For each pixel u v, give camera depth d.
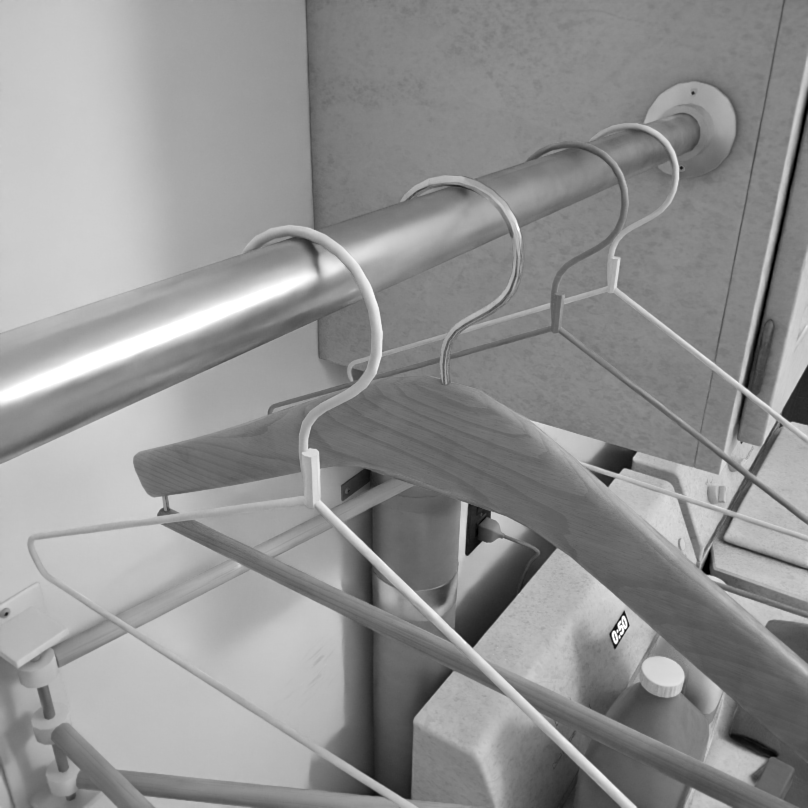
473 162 0.622
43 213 0.512
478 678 0.381
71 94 0.507
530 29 0.560
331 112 0.678
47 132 0.500
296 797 0.590
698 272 0.556
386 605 0.946
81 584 0.617
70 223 0.530
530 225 0.614
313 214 0.731
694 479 1.463
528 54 0.567
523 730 0.954
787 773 0.770
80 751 0.557
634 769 0.825
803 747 0.292
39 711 0.587
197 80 0.585
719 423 0.587
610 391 0.627
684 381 0.591
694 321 0.570
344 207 0.707
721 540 1.518
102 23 0.512
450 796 0.934
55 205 0.518
